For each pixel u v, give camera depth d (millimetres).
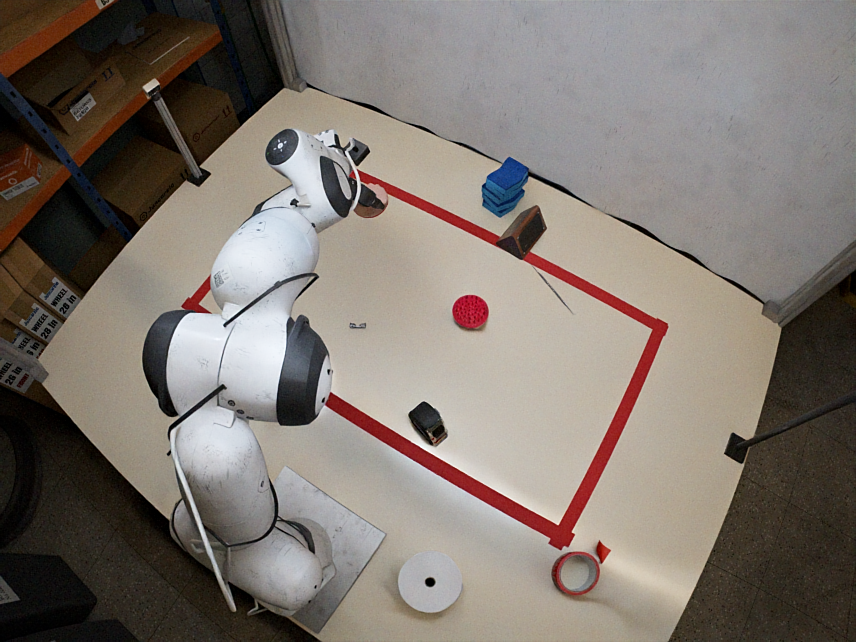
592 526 988
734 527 1659
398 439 1084
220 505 481
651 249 1285
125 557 1654
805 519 1640
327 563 922
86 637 1298
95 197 1555
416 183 1390
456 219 1333
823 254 952
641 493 1013
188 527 600
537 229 1274
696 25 753
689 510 988
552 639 885
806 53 664
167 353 479
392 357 1167
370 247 1300
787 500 1683
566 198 1361
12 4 1088
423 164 1421
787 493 1696
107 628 1428
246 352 488
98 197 1569
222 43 2264
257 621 1571
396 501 1026
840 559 1559
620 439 1069
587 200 1346
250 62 2526
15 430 1752
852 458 1735
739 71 777
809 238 956
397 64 1301
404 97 1406
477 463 1058
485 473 1048
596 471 1040
